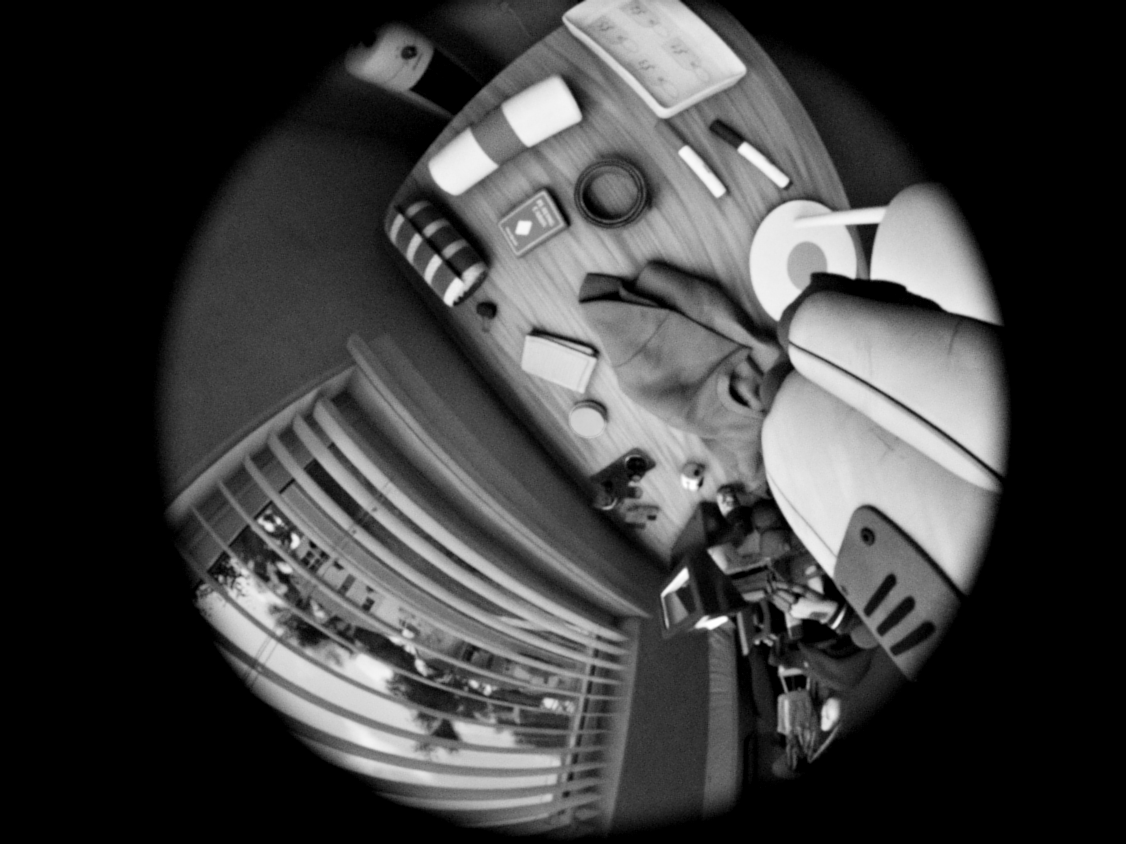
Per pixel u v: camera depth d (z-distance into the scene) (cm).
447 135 25.7
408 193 31.7
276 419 19.8
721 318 30.8
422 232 29.9
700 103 18.9
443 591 29.9
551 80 16.6
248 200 15.4
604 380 44.9
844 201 19.9
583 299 36.3
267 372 19.1
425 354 43.0
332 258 30.2
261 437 18.5
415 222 29.1
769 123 17.8
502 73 19.5
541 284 37.9
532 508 48.4
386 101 35.6
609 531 69.2
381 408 34.5
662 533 66.1
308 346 24.7
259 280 18.7
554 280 37.3
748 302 32.7
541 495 53.9
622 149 25.1
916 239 5.9
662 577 84.3
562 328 41.3
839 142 44.1
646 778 28.2
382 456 36.8
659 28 12.6
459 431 41.9
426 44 16.9
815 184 20.4
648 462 52.5
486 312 40.3
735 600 36.0
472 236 35.2
